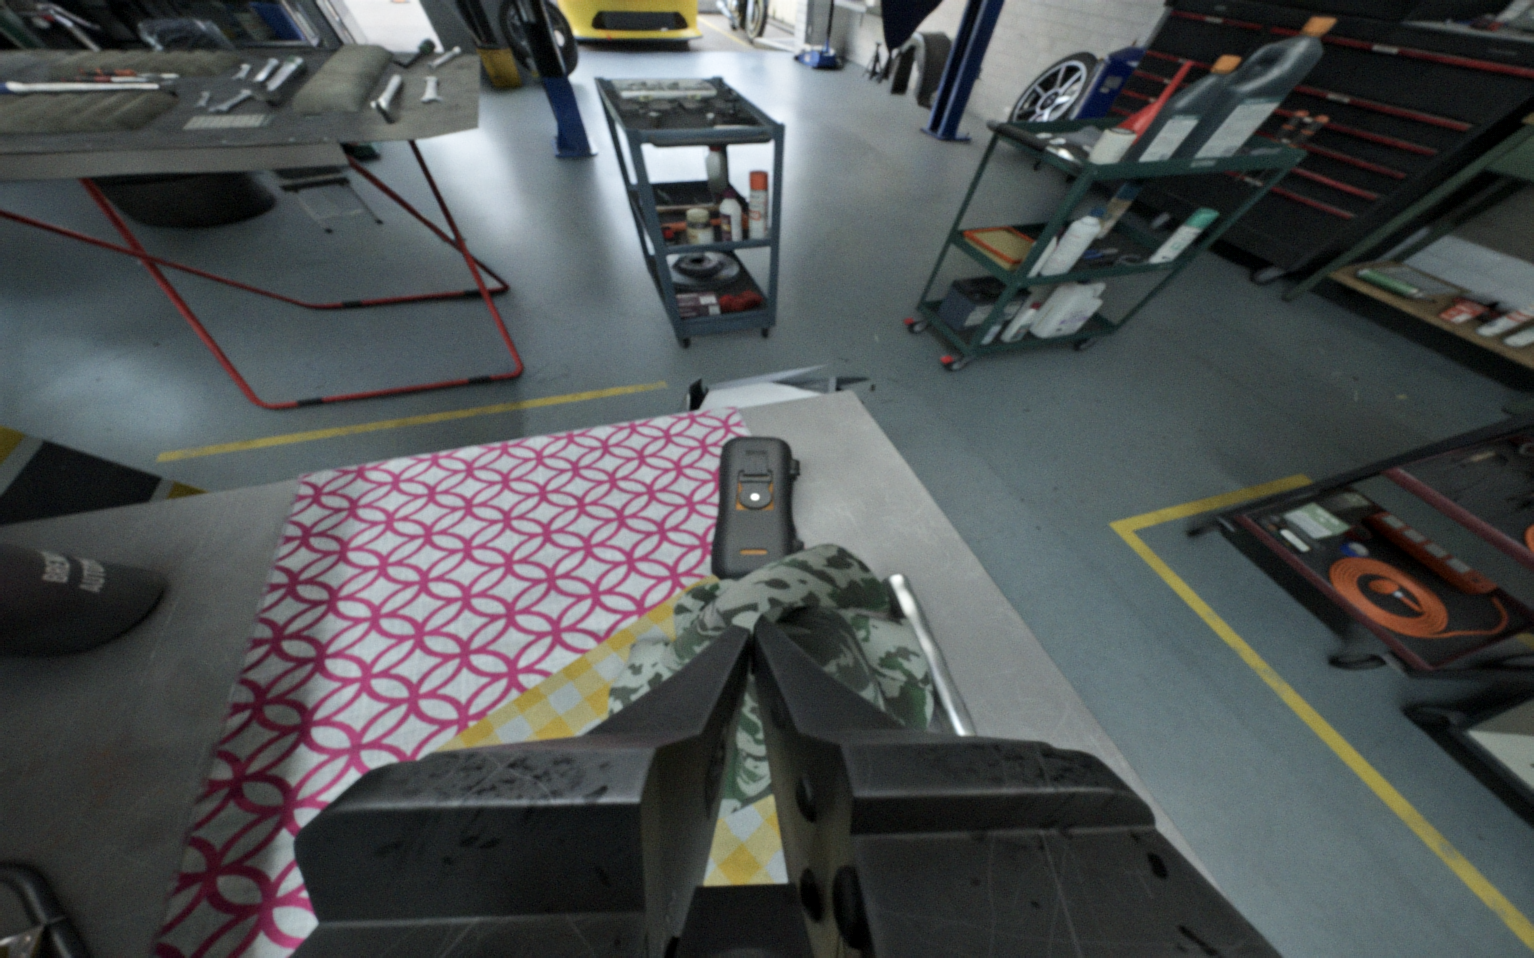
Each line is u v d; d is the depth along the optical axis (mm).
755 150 3425
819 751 50
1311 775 984
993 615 322
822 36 5652
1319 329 2144
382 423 1518
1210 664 1126
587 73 4744
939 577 339
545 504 363
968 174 3288
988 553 1300
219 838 229
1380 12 1775
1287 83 1007
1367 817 940
